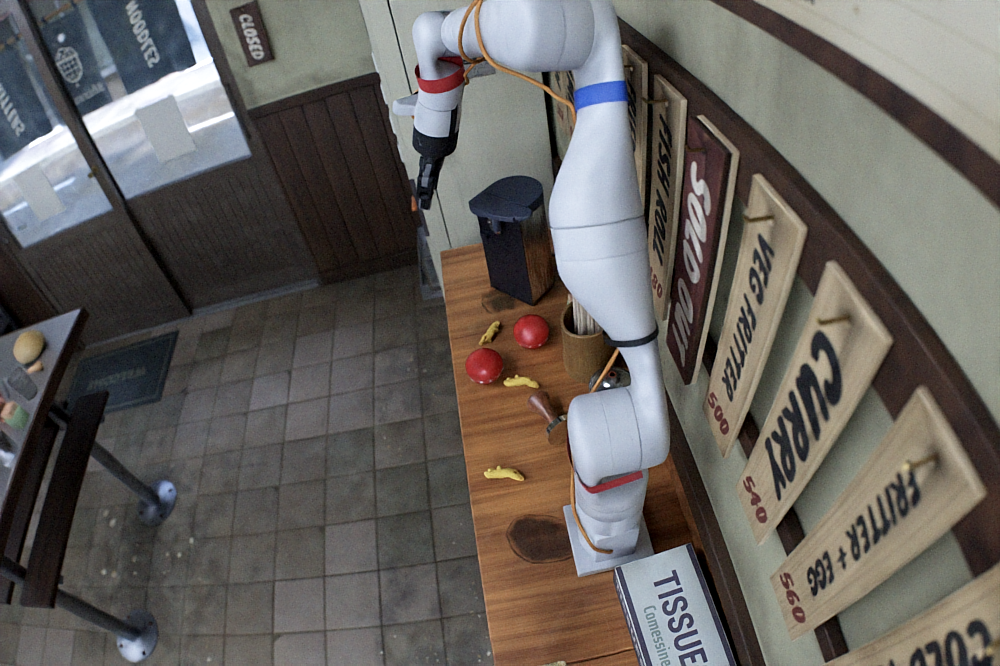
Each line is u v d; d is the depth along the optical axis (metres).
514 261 1.095
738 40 0.376
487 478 0.908
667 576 0.690
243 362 2.514
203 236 2.544
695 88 0.454
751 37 0.355
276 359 2.492
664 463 0.873
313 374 2.391
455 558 1.741
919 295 0.250
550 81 1.224
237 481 2.058
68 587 1.758
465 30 0.573
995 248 0.184
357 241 2.646
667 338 0.656
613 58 0.463
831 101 0.287
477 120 1.259
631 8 0.582
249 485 2.037
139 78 2.007
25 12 1.493
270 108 2.064
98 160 2.082
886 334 0.263
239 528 1.906
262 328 2.660
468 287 1.231
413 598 1.659
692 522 0.758
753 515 0.482
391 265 2.768
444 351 2.366
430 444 2.061
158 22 1.850
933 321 0.241
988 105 0.154
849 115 0.273
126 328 2.800
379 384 2.297
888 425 0.297
